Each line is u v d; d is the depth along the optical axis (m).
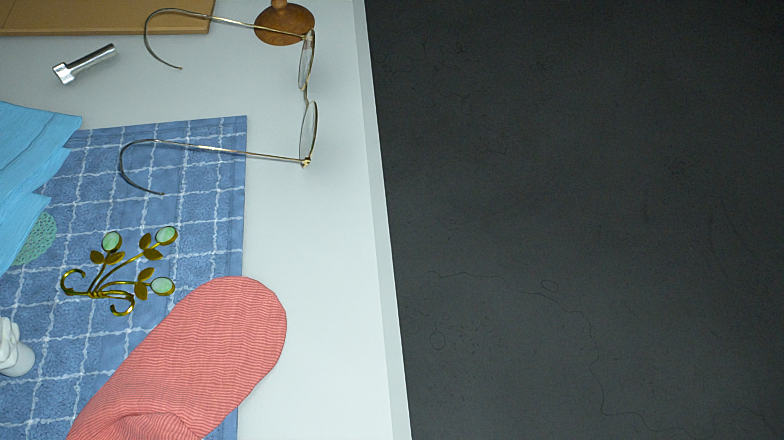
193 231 0.459
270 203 0.476
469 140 1.584
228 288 0.430
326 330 0.421
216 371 0.400
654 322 1.316
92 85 0.546
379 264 0.448
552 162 1.541
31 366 0.404
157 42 0.572
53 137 0.503
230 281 0.434
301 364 0.409
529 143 1.574
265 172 0.491
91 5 0.588
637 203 1.472
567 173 1.523
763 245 1.405
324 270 0.444
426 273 1.390
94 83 0.547
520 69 1.710
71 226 0.464
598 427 1.206
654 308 1.332
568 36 1.772
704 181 1.500
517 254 1.409
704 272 1.374
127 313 0.417
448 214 1.470
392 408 0.393
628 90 1.659
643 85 1.667
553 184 1.507
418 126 1.613
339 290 0.436
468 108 1.641
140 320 0.423
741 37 1.752
